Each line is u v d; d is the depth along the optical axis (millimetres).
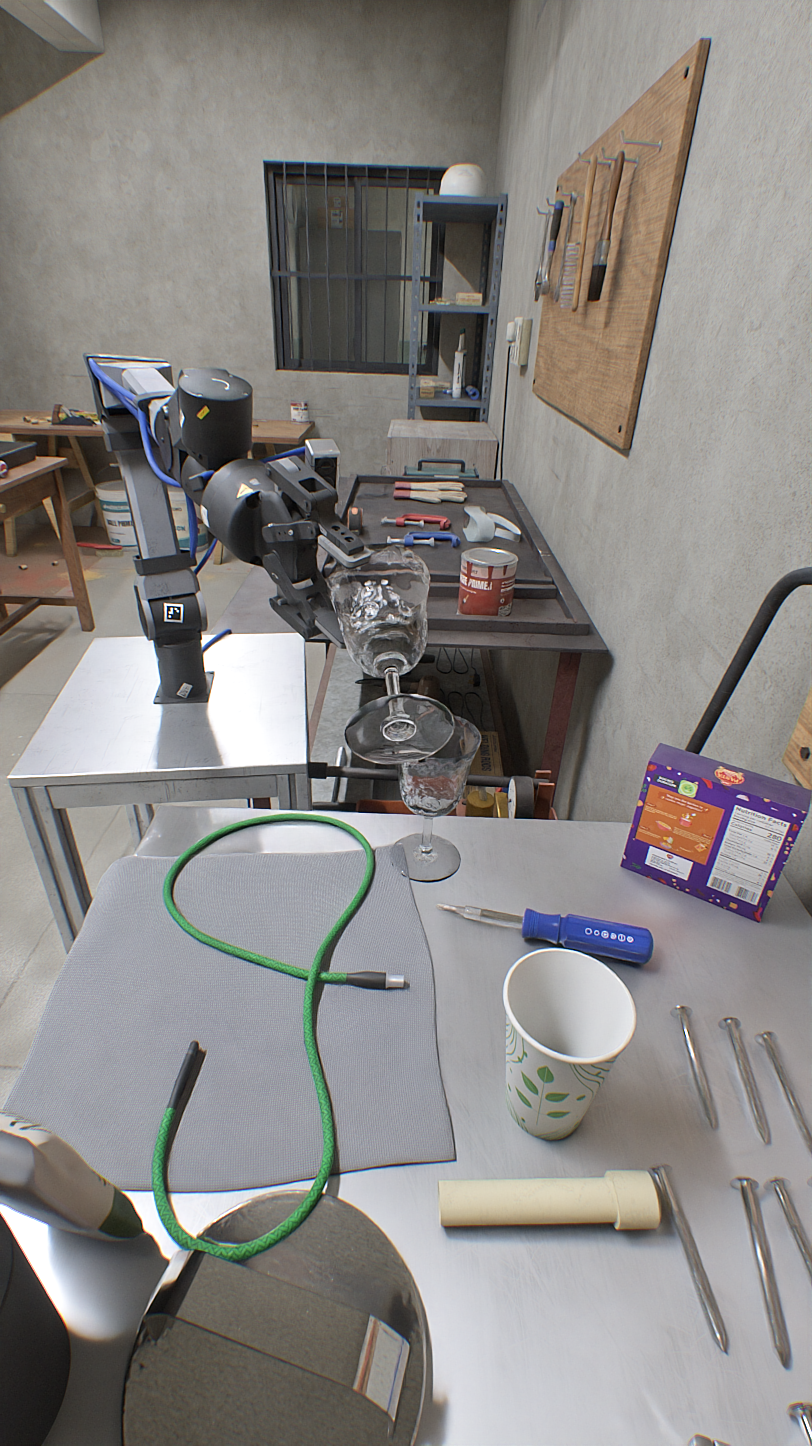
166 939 574
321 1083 464
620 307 1251
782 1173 432
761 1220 409
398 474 3102
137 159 3600
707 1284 380
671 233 1050
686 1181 426
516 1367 348
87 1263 380
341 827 704
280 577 545
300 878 641
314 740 2035
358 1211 399
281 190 3753
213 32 3338
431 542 1742
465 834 705
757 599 760
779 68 755
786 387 717
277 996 530
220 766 843
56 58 3398
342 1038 500
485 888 639
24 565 3833
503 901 626
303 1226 391
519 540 1821
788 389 713
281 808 888
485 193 3214
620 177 1183
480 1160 433
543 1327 362
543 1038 477
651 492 1105
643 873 659
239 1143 436
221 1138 438
